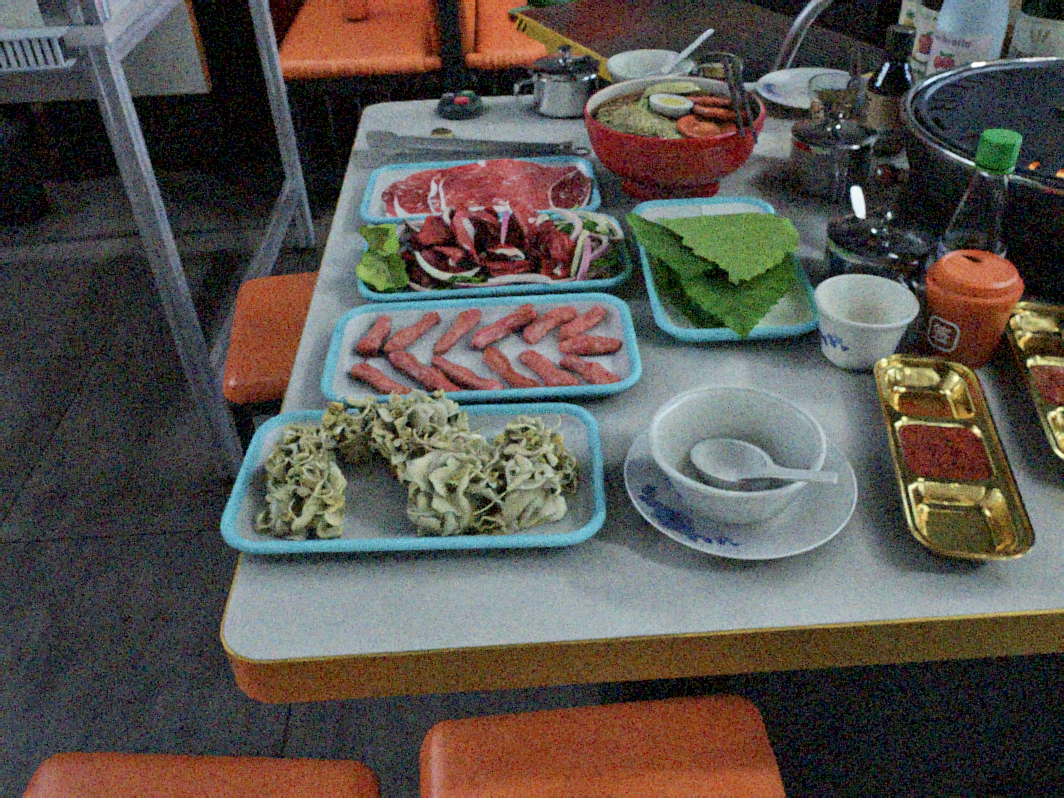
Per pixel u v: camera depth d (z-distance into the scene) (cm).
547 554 59.7
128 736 135.8
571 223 91.5
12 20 129.8
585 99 118.6
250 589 58.2
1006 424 68.3
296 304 144.2
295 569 59.4
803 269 83.4
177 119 285.4
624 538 60.5
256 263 204.3
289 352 134.4
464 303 81.0
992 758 103.2
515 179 101.5
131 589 158.5
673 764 80.8
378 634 55.1
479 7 277.8
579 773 80.3
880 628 54.7
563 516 61.3
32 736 136.4
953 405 69.9
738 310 77.8
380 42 248.0
